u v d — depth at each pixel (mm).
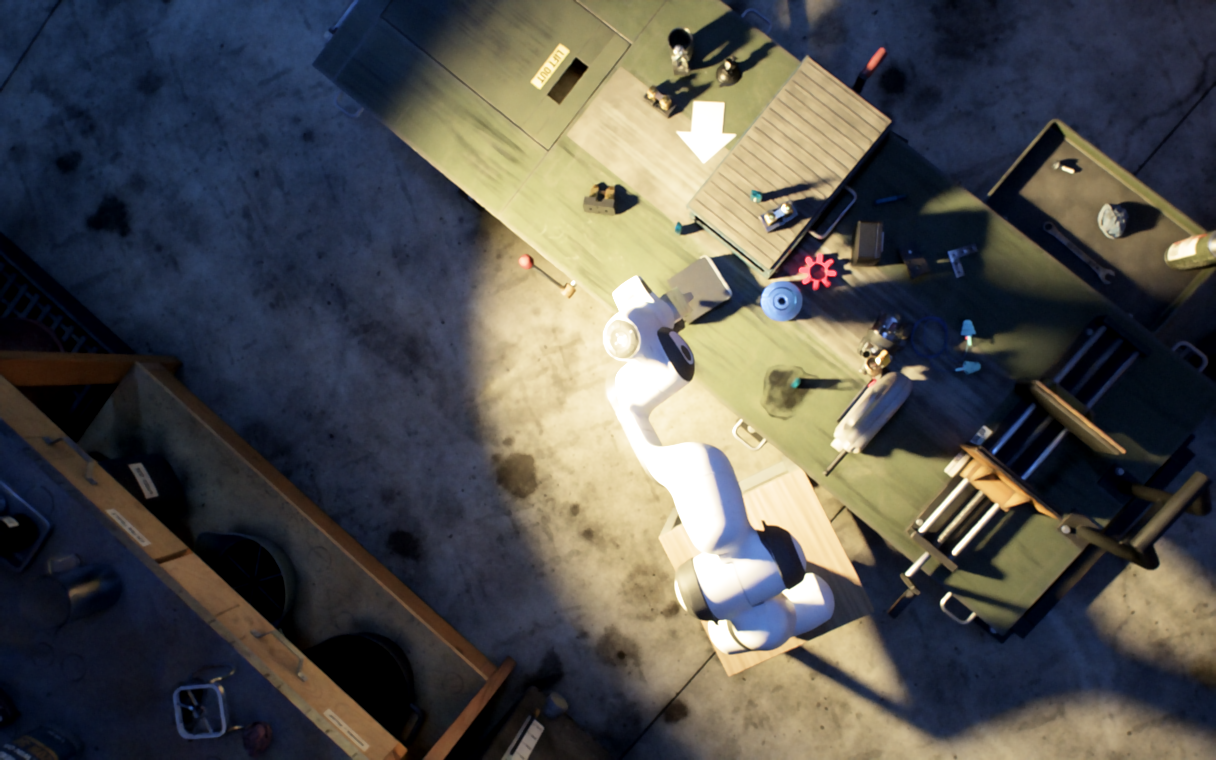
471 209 2473
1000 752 2303
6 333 2354
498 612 2507
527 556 2487
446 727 2316
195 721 1673
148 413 2420
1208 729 2219
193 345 2627
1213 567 2202
